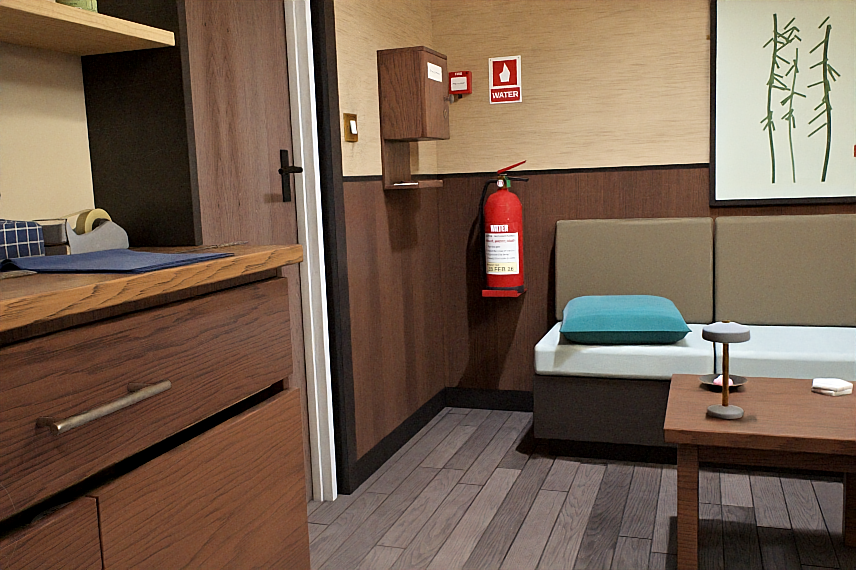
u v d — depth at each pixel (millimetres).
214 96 1980
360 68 2588
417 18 3099
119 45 1321
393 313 2873
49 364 841
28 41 1255
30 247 1116
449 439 3027
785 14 2827
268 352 1264
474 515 2337
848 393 1948
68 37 1236
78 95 1406
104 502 919
